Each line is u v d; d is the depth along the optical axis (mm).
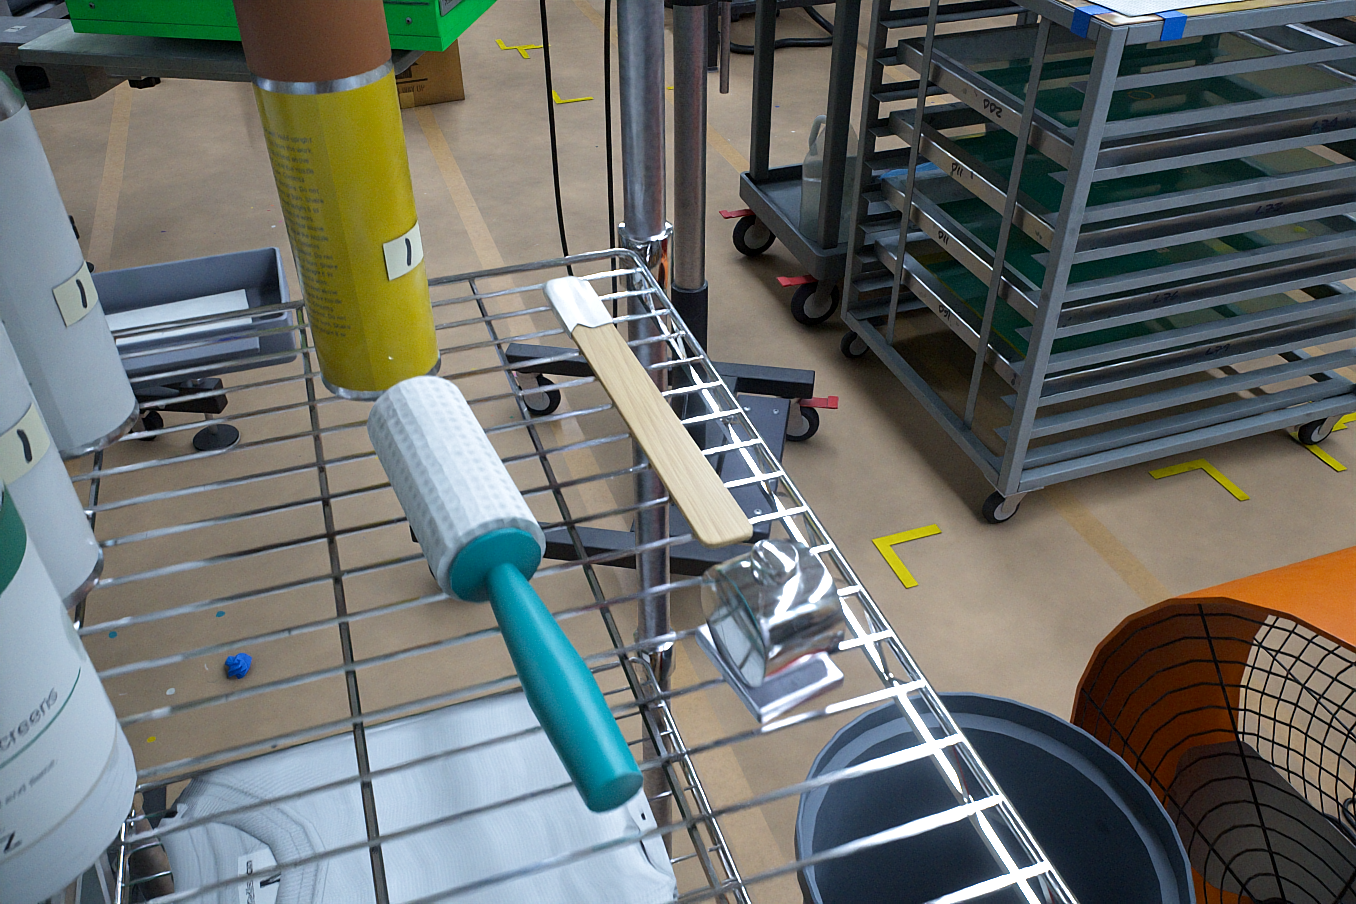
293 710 1746
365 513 2125
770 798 393
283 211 541
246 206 3222
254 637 456
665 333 700
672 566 1799
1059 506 2123
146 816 849
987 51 2138
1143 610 1098
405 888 648
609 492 2168
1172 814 1295
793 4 4067
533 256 2959
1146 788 1012
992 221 2191
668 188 3296
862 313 2460
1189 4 1558
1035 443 2283
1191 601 1027
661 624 960
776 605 400
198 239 3056
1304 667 1798
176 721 1731
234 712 1744
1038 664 1808
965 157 2003
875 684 1778
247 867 660
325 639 1866
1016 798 1145
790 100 3872
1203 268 1863
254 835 676
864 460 2242
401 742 731
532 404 2352
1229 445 2272
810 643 406
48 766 341
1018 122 1800
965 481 2186
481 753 724
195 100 3923
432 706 1750
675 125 1640
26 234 490
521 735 416
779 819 1582
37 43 1568
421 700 429
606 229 3083
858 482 2187
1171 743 1323
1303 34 2118
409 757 721
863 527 2080
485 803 693
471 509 446
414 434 481
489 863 660
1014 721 1105
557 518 2108
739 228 2881
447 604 1929
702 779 1637
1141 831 1014
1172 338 1940
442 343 2613
